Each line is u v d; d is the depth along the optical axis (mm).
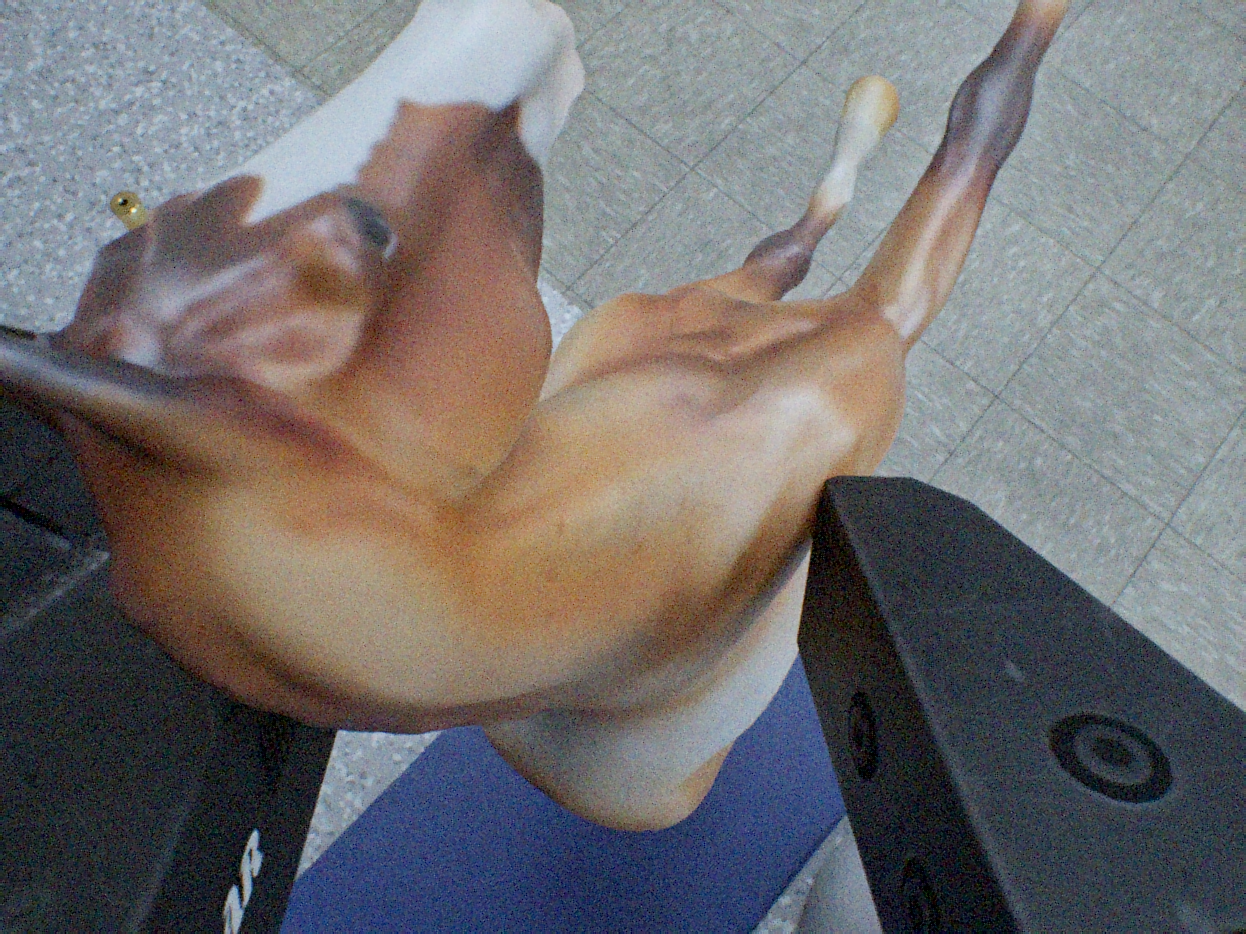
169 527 54
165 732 69
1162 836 63
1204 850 62
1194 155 1564
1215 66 1632
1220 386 1420
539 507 78
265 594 58
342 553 60
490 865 304
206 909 66
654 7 1607
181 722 70
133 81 404
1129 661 77
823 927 281
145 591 57
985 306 1444
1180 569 1318
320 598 60
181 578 57
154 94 402
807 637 109
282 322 53
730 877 307
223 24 417
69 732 69
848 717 92
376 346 57
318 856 306
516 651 80
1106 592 1300
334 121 60
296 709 72
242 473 53
